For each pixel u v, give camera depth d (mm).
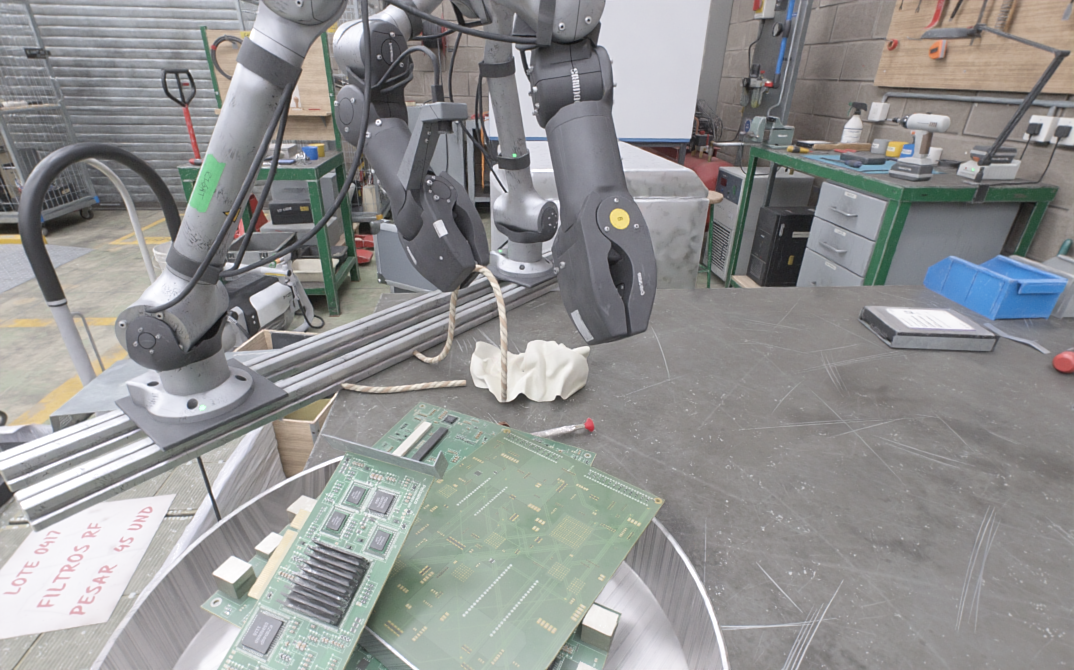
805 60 3467
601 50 487
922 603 428
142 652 339
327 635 276
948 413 673
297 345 740
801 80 3519
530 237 957
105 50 4472
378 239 2864
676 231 1741
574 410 664
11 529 968
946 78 2381
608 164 476
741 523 501
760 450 599
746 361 786
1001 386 734
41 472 533
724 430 632
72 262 3687
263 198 503
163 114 4722
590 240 451
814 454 595
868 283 2067
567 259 492
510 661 282
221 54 2845
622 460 580
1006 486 553
